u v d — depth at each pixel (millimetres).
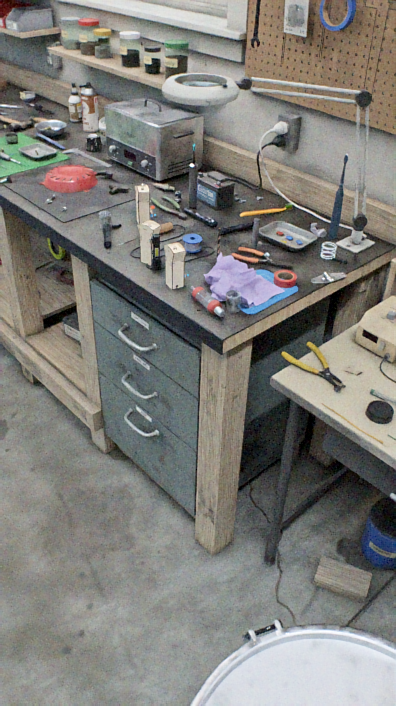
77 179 1943
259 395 1838
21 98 2747
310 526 2045
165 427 1832
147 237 1553
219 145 2082
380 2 1479
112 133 2092
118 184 2006
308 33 1666
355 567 1881
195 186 1831
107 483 2171
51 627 1743
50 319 2960
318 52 1667
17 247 2205
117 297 1745
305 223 1816
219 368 1489
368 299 1823
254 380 1775
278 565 1923
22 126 2426
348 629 997
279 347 1783
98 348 1958
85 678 1631
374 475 1398
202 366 1542
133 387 1882
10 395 2523
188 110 2032
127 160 2086
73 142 2327
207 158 2153
